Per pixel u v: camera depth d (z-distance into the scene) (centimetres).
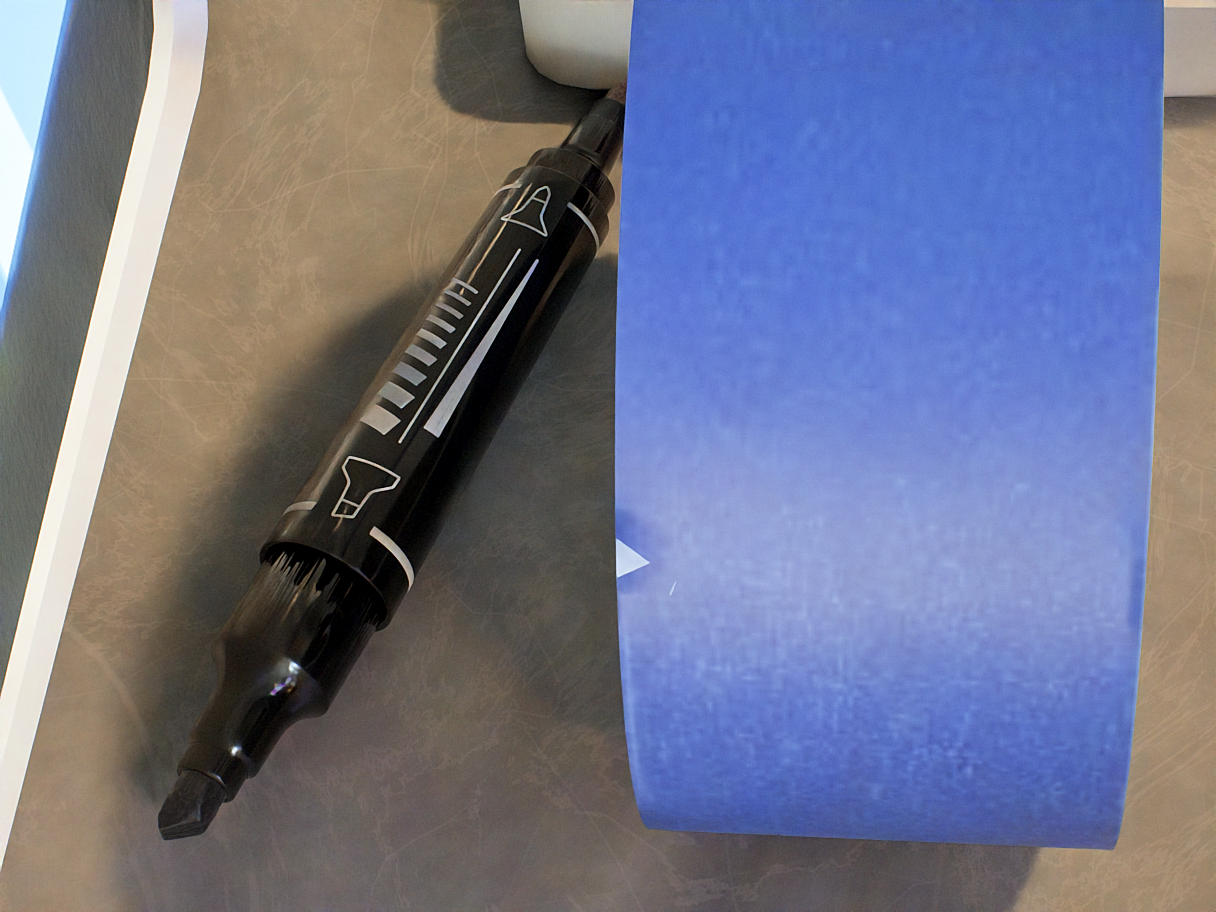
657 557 30.4
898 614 30.4
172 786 39.4
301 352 43.0
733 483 30.0
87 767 39.7
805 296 29.6
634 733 31.9
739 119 29.9
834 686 31.1
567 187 42.3
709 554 30.3
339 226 44.1
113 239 20.3
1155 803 38.3
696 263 29.7
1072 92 29.6
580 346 42.7
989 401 29.5
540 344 41.7
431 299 41.5
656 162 29.9
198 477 42.0
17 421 22.4
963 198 29.5
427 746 39.5
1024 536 29.9
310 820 39.0
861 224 29.6
